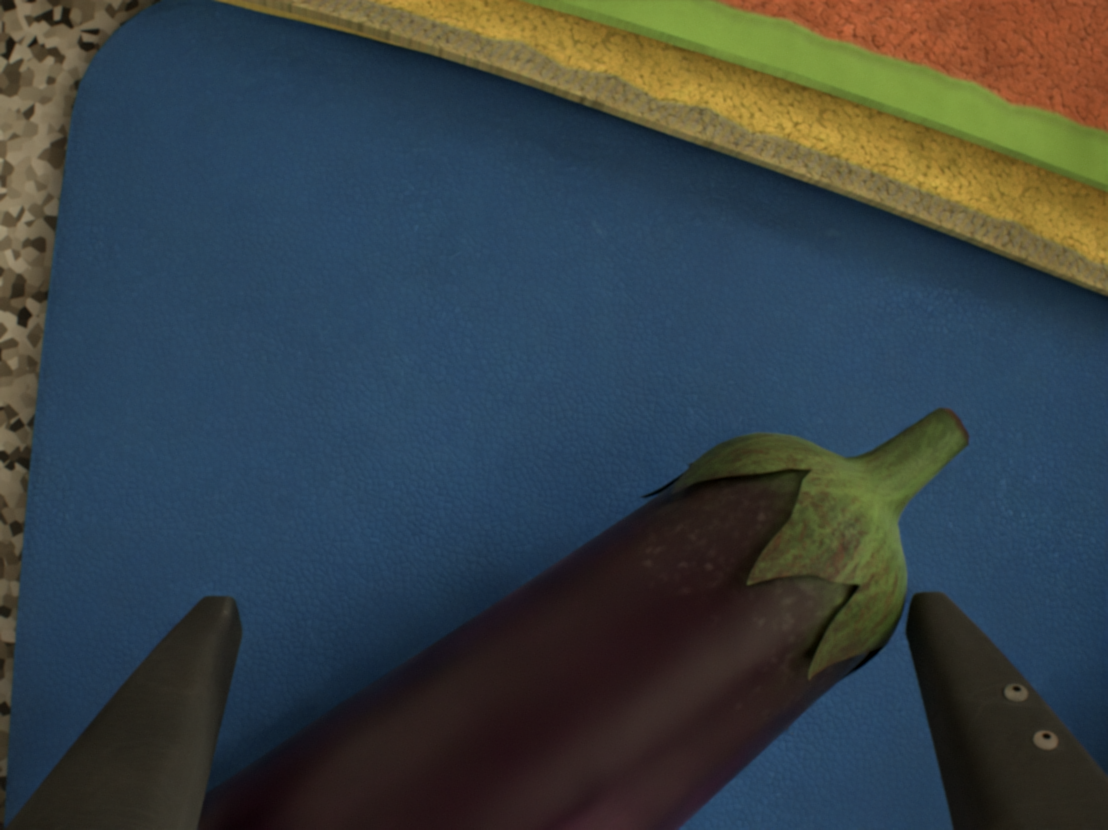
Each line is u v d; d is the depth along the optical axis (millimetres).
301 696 192
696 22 200
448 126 206
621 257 206
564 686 156
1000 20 207
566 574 167
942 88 203
